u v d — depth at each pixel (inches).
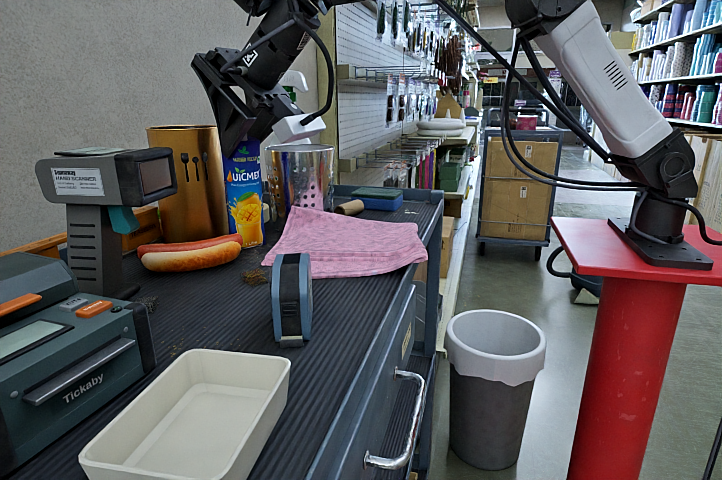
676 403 63.39
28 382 10.14
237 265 22.77
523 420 50.74
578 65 20.16
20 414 10.05
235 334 16.12
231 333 16.19
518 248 128.74
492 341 56.68
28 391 10.14
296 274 15.17
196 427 11.35
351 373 13.82
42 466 10.35
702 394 65.29
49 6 22.55
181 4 31.93
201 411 11.93
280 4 19.30
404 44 62.41
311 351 15.02
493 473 51.64
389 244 23.91
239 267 22.50
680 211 22.12
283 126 20.45
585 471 27.79
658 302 22.87
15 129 21.41
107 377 12.20
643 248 21.84
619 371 24.76
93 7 25.01
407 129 111.49
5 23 20.60
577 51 19.91
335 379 13.53
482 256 122.31
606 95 20.59
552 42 19.96
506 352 56.12
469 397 49.59
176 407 11.92
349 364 14.29
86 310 12.42
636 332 23.70
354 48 64.06
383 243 24.13
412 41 77.68
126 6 27.22
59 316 12.43
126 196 15.80
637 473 26.91
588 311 90.72
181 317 17.38
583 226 26.97
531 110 136.06
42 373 10.44
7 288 12.14
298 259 15.91
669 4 226.90
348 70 57.24
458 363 48.58
